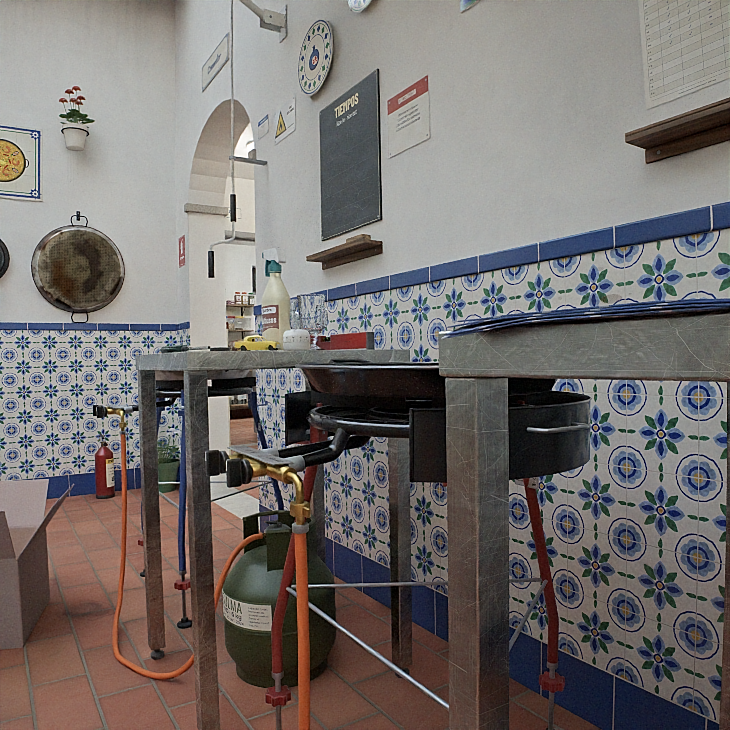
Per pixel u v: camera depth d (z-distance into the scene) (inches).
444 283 65.37
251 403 86.59
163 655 63.50
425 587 69.39
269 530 57.76
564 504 52.31
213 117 133.48
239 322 349.37
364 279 79.75
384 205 75.35
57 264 139.18
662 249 43.94
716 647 40.88
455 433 20.36
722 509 40.57
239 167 212.41
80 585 84.63
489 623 19.90
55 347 141.35
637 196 45.94
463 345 19.68
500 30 57.54
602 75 48.09
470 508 19.80
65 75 142.00
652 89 44.35
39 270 137.16
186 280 149.92
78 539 107.42
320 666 59.77
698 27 41.03
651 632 45.23
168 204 156.14
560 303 52.19
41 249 137.13
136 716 52.33
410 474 30.20
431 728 50.25
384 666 61.17
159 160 154.73
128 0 149.68
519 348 17.61
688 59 41.82
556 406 31.80
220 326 152.32
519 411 30.64
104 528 114.76
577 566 51.20
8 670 60.05
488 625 19.88
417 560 70.72
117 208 149.20
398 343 72.92
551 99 52.66
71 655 63.65
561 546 52.65
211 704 47.93
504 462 20.22
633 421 46.42
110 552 99.90
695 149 41.62
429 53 66.91
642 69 45.03
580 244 49.83
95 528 114.76
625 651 47.19
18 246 137.14
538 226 54.50
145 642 66.98
